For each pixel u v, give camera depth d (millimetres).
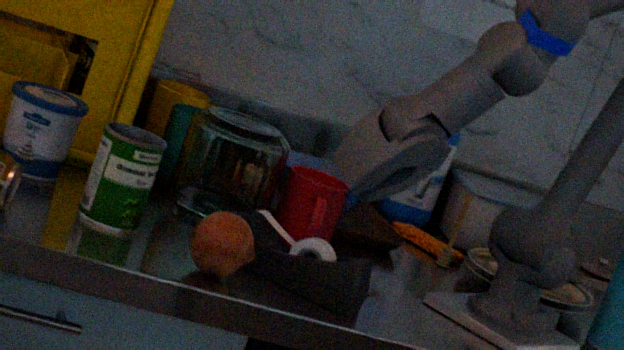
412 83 2469
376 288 1983
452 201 2421
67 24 1966
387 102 1886
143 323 1784
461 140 2517
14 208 1752
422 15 2440
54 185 1905
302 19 2397
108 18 1976
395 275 2082
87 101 2001
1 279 1729
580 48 2520
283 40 2399
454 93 1835
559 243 1931
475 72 1831
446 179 2505
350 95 2450
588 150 1961
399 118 1855
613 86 2554
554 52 1838
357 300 1818
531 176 2565
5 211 1729
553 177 2575
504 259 1976
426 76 2471
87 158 2015
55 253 1664
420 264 2192
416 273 2133
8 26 2138
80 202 1828
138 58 1996
